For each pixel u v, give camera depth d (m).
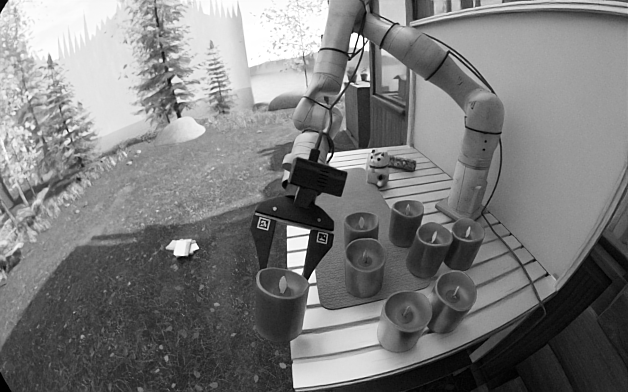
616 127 0.175
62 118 2.794
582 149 0.259
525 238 0.439
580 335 0.189
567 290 0.354
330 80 0.429
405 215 0.456
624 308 0.118
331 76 0.428
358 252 0.411
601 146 0.214
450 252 0.424
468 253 0.393
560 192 0.327
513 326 0.418
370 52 1.710
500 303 0.339
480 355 0.539
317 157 0.281
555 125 0.314
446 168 0.784
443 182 0.738
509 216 0.495
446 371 0.574
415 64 0.438
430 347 0.302
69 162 2.925
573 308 0.323
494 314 0.323
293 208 0.370
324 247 0.366
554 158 0.333
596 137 0.222
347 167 0.884
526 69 0.348
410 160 0.808
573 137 0.275
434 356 0.287
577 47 0.204
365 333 0.343
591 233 0.240
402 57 0.445
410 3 0.897
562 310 0.358
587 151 0.248
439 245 0.373
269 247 0.339
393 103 1.507
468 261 0.405
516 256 0.418
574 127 0.268
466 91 0.460
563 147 0.305
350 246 0.403
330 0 0.399
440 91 0.720
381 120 1.793
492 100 0.387
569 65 0.237
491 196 0.515
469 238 0.412
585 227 0.265
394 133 1.559
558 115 0.301
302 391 0.271
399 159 0.827
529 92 0.361
